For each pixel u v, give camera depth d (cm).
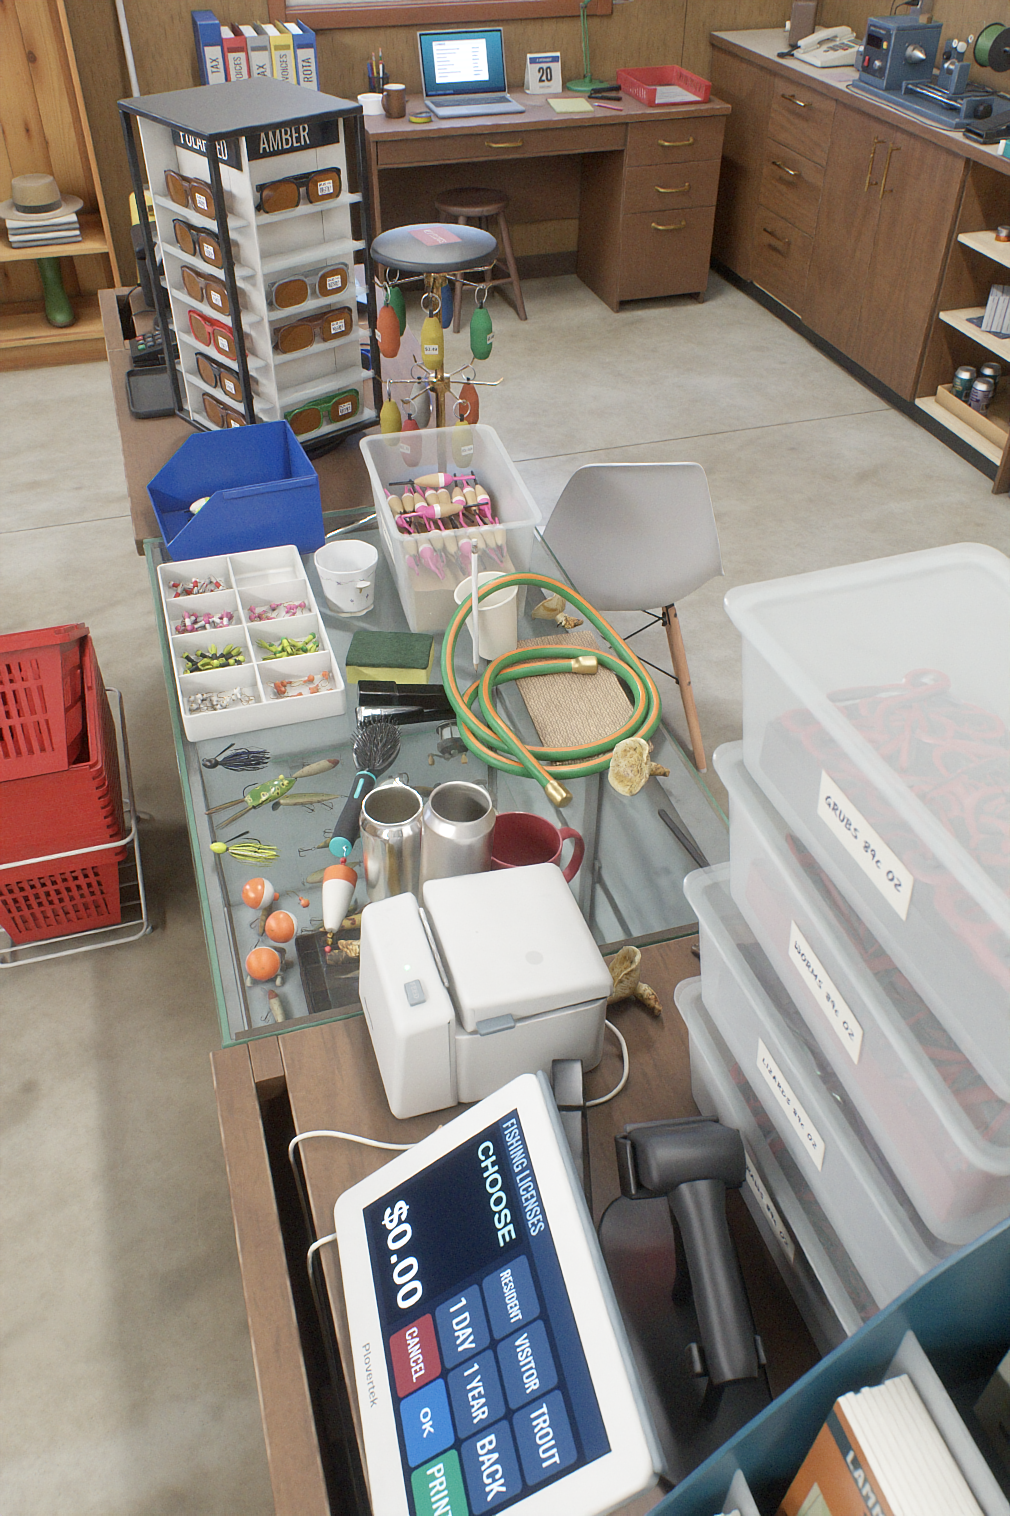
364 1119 101.9
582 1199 80.7
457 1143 89.0
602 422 417.3
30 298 471.5
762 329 482.9
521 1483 72.2
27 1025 221.9
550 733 140.7
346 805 128.7
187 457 176.4
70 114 436.9
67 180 449.8
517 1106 87.4
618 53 480.2
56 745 200.4
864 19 467.9
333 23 443.4
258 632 153.2
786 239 459.1
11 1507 161.7
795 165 446.9
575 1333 75.1
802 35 455.3
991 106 363.2
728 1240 78.2
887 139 392.1
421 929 100.8
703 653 312.3
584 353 463.9
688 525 235.1
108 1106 208.8
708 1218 78.5
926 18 386.3
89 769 205.1
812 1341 87.9
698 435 409.8
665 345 470.1
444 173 486.1
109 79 434.9
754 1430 60.5
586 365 455.0
